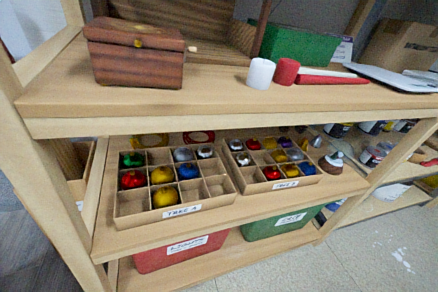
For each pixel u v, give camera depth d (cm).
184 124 26.7
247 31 45.7
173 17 48.3
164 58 23.9
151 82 25.3
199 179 52.0
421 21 87.6
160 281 66.4
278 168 61.2
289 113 32.5
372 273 91.6
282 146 71.8
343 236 104.0
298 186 61.5
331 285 84.2
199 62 38.9
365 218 104.2
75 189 54.9
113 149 61.1
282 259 88.8
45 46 31.7
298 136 87.5
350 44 68.9
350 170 73.9
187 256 69.7
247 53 46.4
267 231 78.9
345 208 79.1
